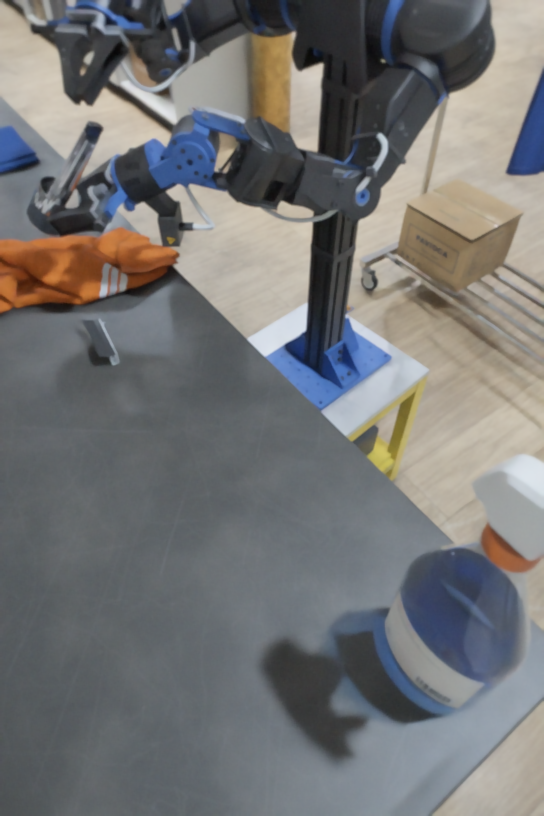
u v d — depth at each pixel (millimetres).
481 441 1761
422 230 1995
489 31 681
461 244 1891
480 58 692
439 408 1847
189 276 2287
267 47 2743
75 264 790
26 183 991
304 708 459
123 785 424
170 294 797
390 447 1528
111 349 702
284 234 2485
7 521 566
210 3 849
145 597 517
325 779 428
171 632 497
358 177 699
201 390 681
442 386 1909
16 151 1038
